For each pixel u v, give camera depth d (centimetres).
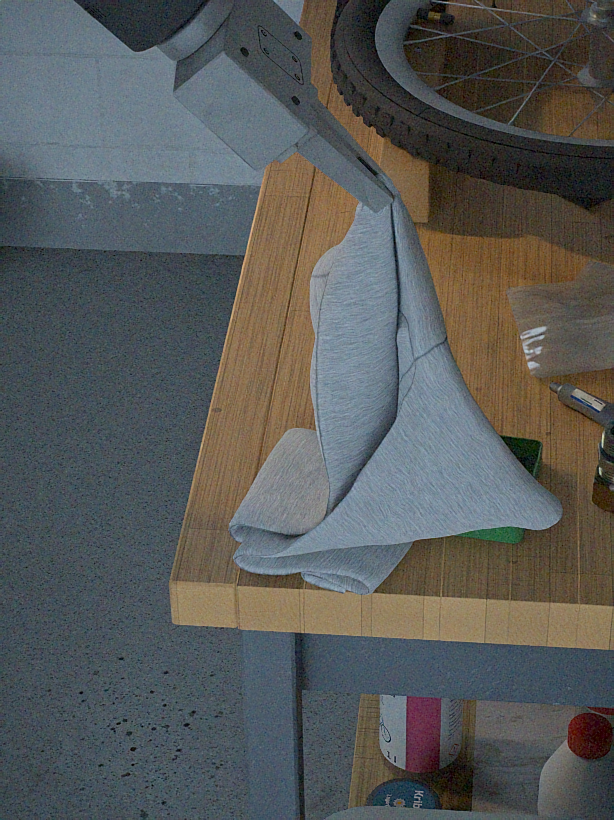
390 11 188.6
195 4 117.6
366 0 188.5
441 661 149.9
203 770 242.4
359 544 135.2
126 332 318.0
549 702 151.3
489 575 136.9
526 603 134.8
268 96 118.7
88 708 251.1
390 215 130.0
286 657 145.4
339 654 150.5
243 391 154.5
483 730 216.3
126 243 336.7
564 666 149.0
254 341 159.9
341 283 131.5
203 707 250.9
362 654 150.3
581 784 181.6
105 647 259.9
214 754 244.4
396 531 134.6
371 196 128.3
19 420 299.7
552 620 135.5
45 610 265.8
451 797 208.9
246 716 149.5
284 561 136.9
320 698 251.8
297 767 152.5
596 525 140.9
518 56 199.0
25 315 322.3
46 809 237.8
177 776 241.7
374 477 133.0
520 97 192.1
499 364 156.8
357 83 176.7
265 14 125.0
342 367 133.0
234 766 242.8
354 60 178.9
